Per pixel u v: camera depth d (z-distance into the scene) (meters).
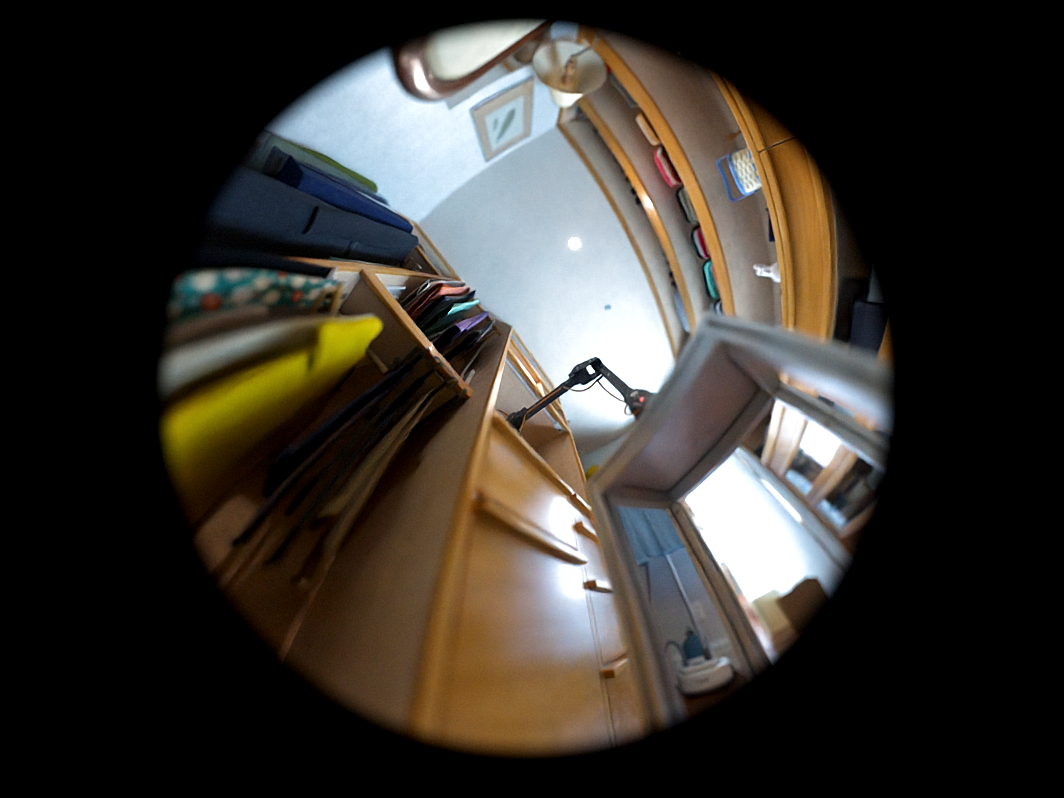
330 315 0.318
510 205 1.227
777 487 0.864
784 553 0.655
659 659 0.121
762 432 1.151
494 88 0.458
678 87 0.298
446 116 0.517
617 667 0.208
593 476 0.415
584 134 0.893
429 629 0.115
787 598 0.409
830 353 0.085
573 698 0.129
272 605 0.147
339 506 0.208
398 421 0.515
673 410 0.280
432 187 0.974
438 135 0.606
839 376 0.076
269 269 0.182
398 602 0.155
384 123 0.393
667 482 0.439
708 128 0.382
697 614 0.656
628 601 0.197
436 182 0.951
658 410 0.309
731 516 1.197
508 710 0.084
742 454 1.231
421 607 0.140
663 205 0.864
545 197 1.199
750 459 1.134
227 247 0.151
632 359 1.845
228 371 0.118
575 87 0.460
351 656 0.100
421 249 1.013
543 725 0.081
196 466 0.079
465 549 0.210
